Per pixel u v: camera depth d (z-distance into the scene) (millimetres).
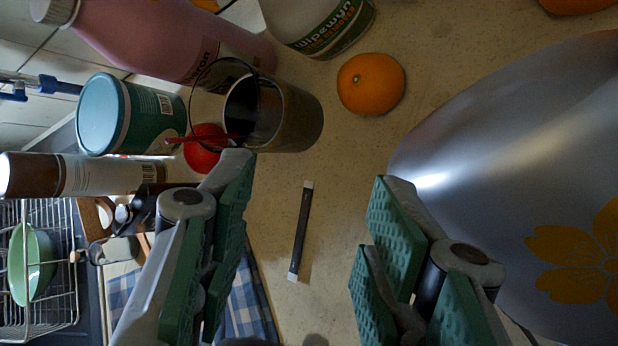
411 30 350
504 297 199
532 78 181
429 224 103
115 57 321
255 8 478
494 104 184
